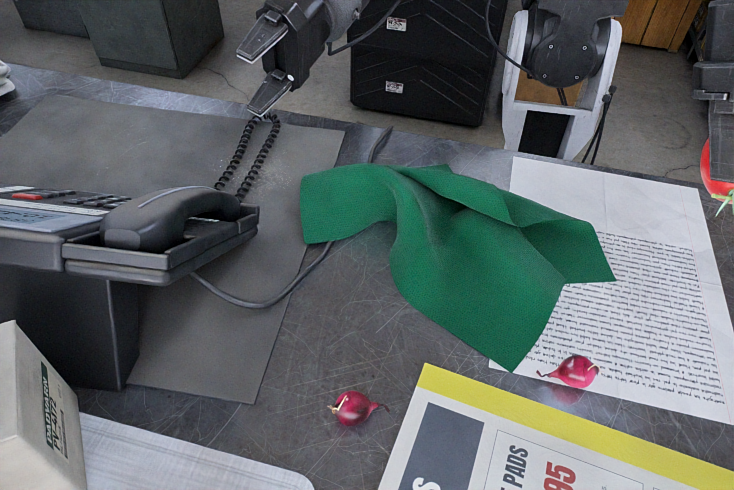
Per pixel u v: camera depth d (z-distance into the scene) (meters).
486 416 0.412
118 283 0.391
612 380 0.439
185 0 2.500
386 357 0.448
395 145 0.650
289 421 0.408
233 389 0.421
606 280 0.510
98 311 0.389
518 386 0.434
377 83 2.346
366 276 0.508
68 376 0.414
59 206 0.437
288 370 0.437
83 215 0.401
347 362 0.444
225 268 0.505
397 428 0.407
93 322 0.393
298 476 0.378
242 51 0.552
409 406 0.415
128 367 0.421
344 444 0.397
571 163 0.636
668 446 0.403
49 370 0.366
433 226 0.547
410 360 0.447
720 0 0.359
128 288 0.406
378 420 0.410
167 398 0.417
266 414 0.411
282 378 0.432
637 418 0.418
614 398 0.429
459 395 0.424
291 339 0.458
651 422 0.416
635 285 0.509
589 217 0.572
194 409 0.412
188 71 2.649
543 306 0.470
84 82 0.725
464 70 2.201
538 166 0.629
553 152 1.016
